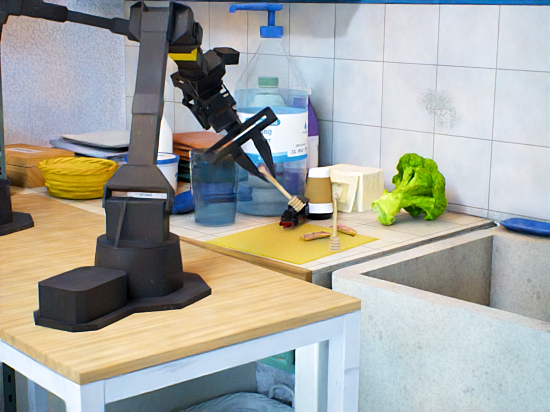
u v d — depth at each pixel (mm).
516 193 2119
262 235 1996
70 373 1174
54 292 1312
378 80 2338
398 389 1647
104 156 2612
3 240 1790
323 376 1812
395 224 2114
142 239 1450
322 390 1816
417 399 1621
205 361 1284
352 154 2426
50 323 1314
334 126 2455
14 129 2801
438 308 1563
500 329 1487
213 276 1571
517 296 2014
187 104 2078
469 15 2139
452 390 1568
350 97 2405
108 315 1342
